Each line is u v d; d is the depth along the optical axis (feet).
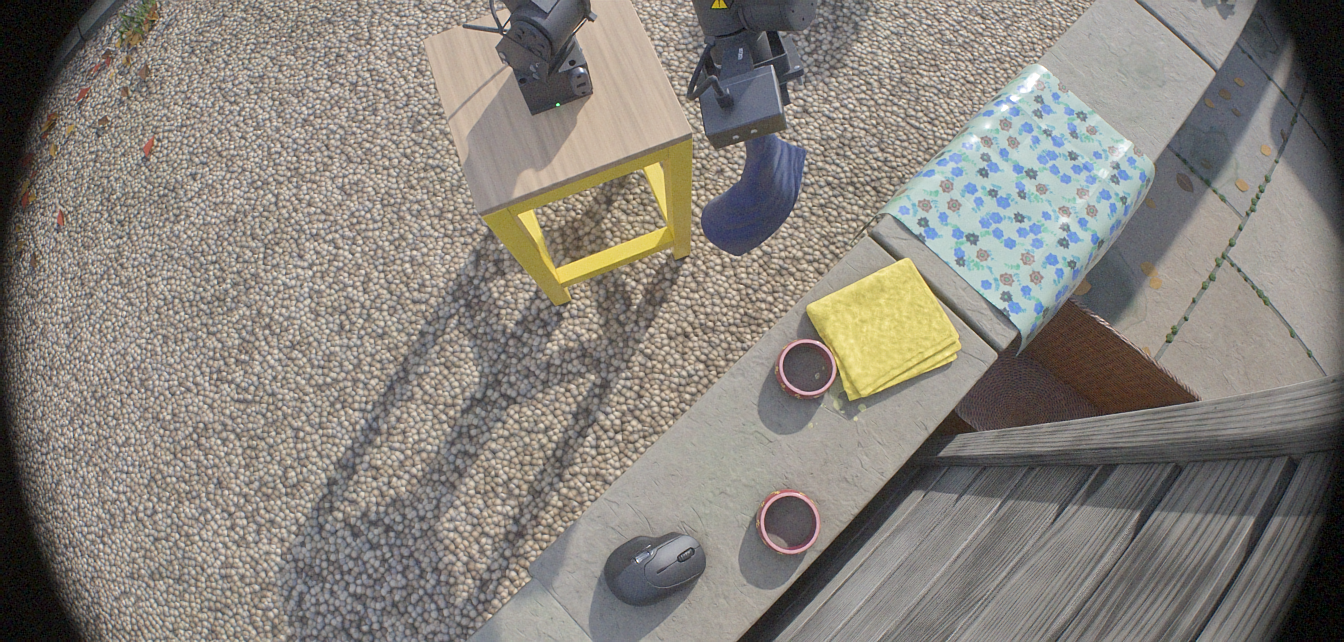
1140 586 1.148
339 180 4.553
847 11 4.846
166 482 4.007
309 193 4.533
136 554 3.878
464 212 4.464
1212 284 4.570
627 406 4.100
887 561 2.438
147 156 4.670
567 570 2.442
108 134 4.749
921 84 4.668
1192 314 4.512
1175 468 1.365
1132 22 3.062
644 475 2.529
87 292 4.381
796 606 2.882
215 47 4.923
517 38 2.260
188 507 3.964
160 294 4.359
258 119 4.714
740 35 1.739
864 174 4.485
